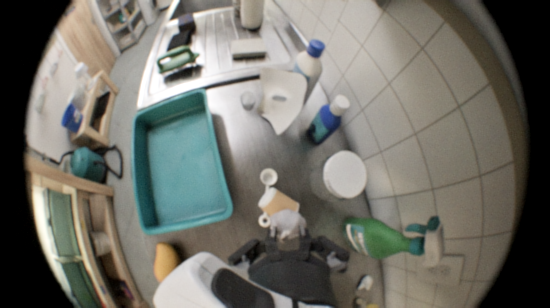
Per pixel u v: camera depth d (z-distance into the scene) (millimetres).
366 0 197
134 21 1491
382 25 200
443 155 166
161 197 325
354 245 316
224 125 409
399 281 255
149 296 739
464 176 124
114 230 848
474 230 86
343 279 322
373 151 347
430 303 120
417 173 229
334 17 311
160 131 374
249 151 397
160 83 432
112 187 997
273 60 513
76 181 505
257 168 387
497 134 54
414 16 126
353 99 371
